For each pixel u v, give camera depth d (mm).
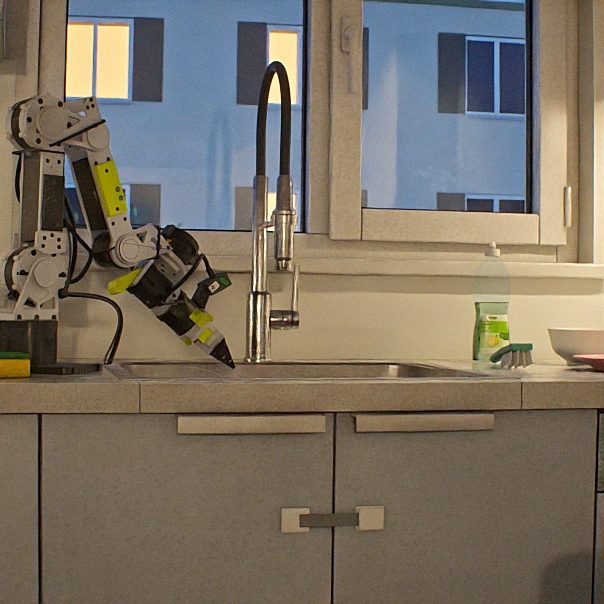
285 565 1685
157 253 1971
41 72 2284
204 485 1661
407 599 1724
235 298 2294
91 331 2235
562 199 2492
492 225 2458
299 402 1674
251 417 1642
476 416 1713
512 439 1759
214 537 1664
